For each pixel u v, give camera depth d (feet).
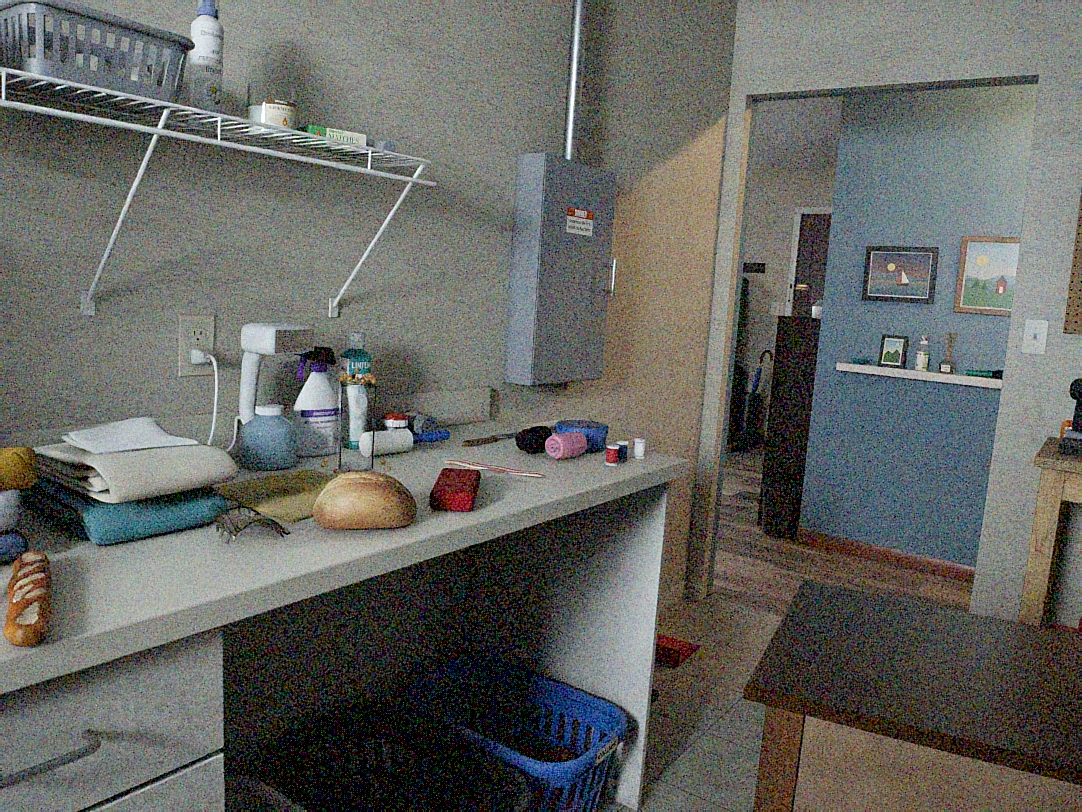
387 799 5.719
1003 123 11.878
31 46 3.625
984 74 8.679
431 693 7.155
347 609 6.218
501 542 7.148
